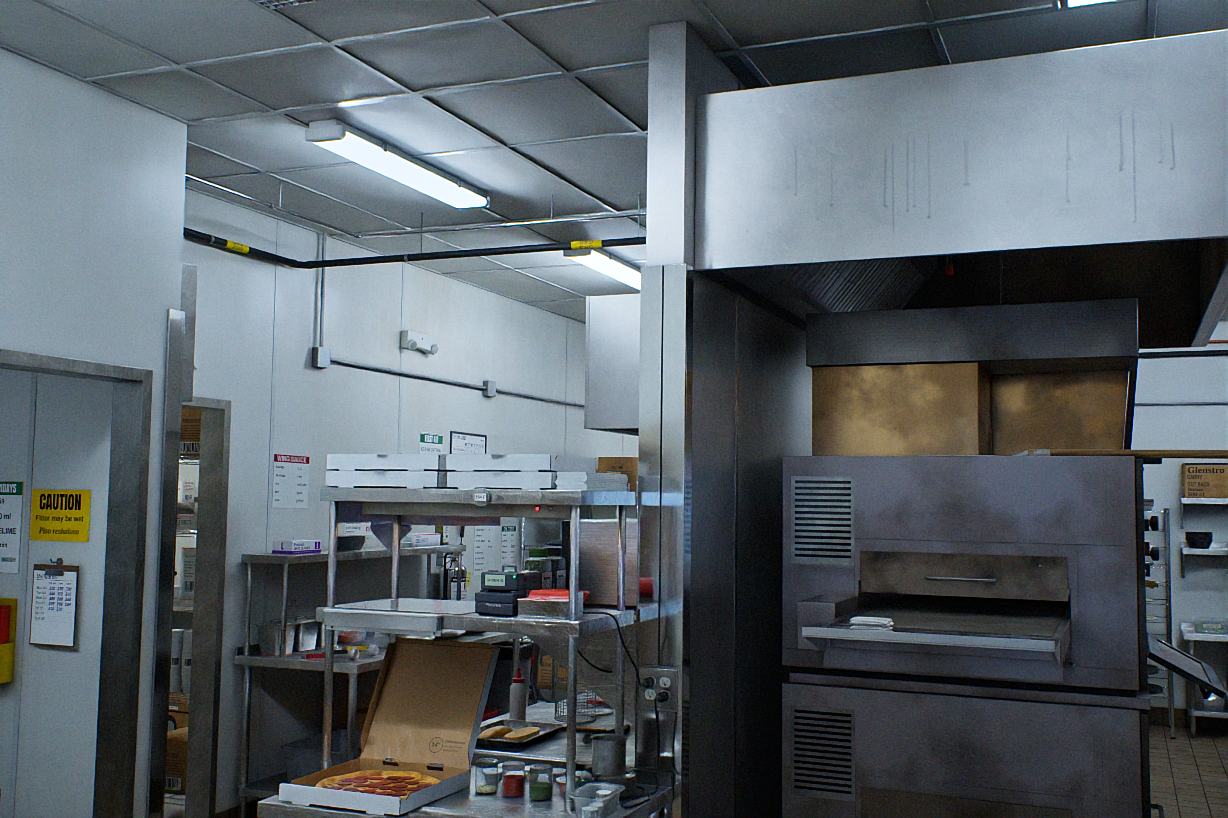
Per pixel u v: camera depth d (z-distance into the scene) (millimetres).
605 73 4188
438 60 4088
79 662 4678
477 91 4393
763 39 3862
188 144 5098
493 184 5694
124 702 4488
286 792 3296
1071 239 3341
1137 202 3284
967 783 3931
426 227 6605
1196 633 9082
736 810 4079
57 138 4236
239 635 6135
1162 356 9644
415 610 3478
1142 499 3798
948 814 3942
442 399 8001
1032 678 3373
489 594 3382
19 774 4751
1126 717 3768
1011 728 3892
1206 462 9528
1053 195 3367
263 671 6298
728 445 4060
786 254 3647
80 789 4630
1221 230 3201
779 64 4080
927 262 5649
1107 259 5578
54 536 4768
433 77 4254
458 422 8190
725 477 4024
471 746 3522
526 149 5114
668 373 3643
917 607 4258
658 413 3646
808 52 3968
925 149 3511
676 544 3595
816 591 4162
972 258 5808
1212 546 9466
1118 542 3811
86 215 4347
